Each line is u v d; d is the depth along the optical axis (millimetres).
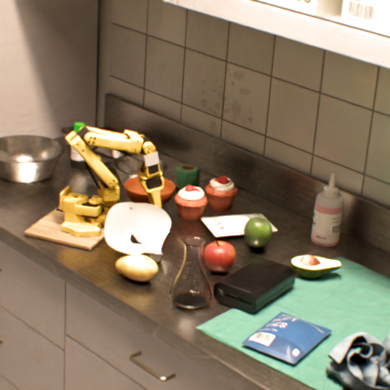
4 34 2638
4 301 2372
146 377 2022
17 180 2482
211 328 1897
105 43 2851
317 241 2260
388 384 1722
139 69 2757
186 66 2616
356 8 1790
